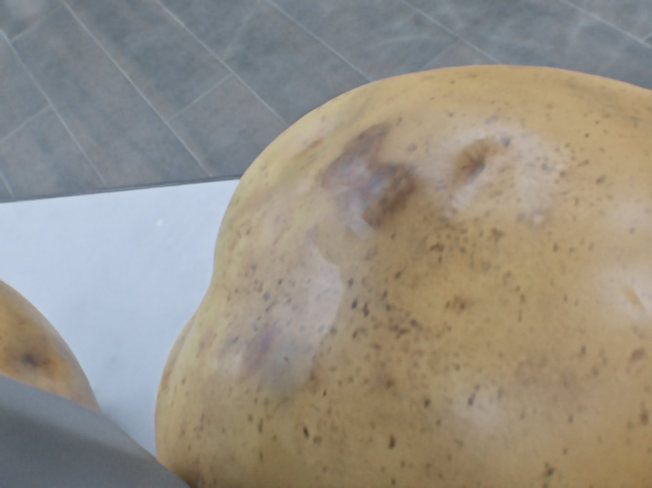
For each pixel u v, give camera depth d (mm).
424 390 86
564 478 83
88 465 86
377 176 96
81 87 1893
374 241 92
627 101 101
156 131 1709
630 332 83
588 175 91
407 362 87
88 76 1908
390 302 89
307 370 91
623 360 83
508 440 84
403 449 87
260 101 1646
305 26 1728
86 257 219
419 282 89
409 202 93
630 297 84
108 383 193
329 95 1584
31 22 2137
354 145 102
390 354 88
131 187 228
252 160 1560
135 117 1760
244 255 104
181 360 110
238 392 96
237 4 1858
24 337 143
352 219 95
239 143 1599
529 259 87
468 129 97
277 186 106
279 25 1761
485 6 1569
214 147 1618
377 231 93
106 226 223
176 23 1901
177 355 115
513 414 83
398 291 89
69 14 2092
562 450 83
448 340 86
